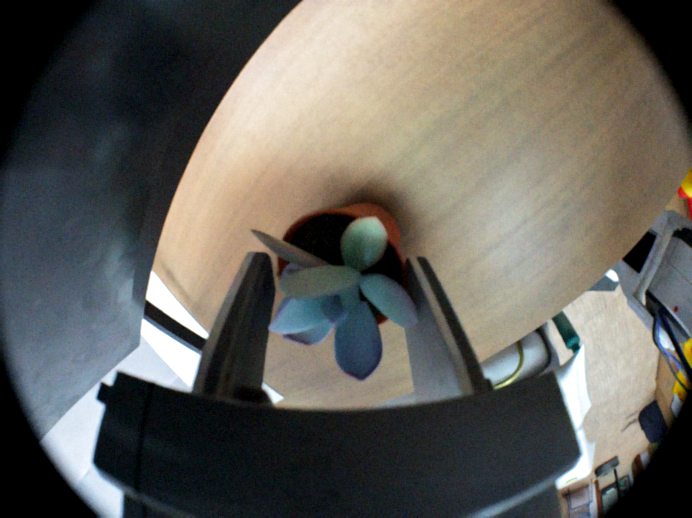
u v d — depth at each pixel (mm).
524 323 136
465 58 93
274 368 222
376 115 118
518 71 86
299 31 107
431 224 132
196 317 232
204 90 61
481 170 114
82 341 83
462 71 96
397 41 98
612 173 85
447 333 62
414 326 84
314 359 199
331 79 116
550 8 58
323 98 121
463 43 89
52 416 58
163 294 239
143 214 83
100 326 98
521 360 469
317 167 138
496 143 106
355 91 116
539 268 121
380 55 104
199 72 53
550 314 128
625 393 797
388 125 119
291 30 107
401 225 137
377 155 126
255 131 139
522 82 88
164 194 88
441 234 132
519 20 71
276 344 205
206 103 68
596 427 966
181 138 72
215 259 188
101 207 56
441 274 141
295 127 132
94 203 52
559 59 73
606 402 871
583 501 1151
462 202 123
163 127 59
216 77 60
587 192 96
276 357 213
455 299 144
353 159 130
